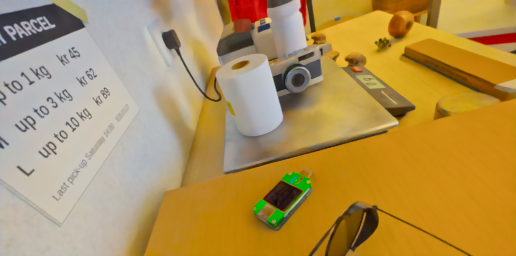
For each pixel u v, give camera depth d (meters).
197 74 0.706
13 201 0.174
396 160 0.230
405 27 0.557
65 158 0.221
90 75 0.280
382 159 0.236
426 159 0.220
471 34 0.603
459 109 0.298
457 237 0.165
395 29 0.566
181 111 0.518
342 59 0.597
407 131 0.253
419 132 0.247
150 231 0.313
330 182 0.234
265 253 0.200
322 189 0.231
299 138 0.348
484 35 0.592
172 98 0.490
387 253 0.171
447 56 0.423
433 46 0.465
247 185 0.268
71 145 0.231
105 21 0.340
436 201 0.188
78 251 0.212
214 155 0.456
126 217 0.278
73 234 0.211
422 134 0.244
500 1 0.672
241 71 0.331
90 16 0.311
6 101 0.185
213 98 0.670
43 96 0.216
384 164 0.230
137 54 0.401
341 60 0.594
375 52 0.568
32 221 0.183
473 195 0.183
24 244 0.174
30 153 0.192
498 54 0.415
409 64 0.481
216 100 0.617
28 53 0.213
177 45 0.506
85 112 0.258
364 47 0.609
